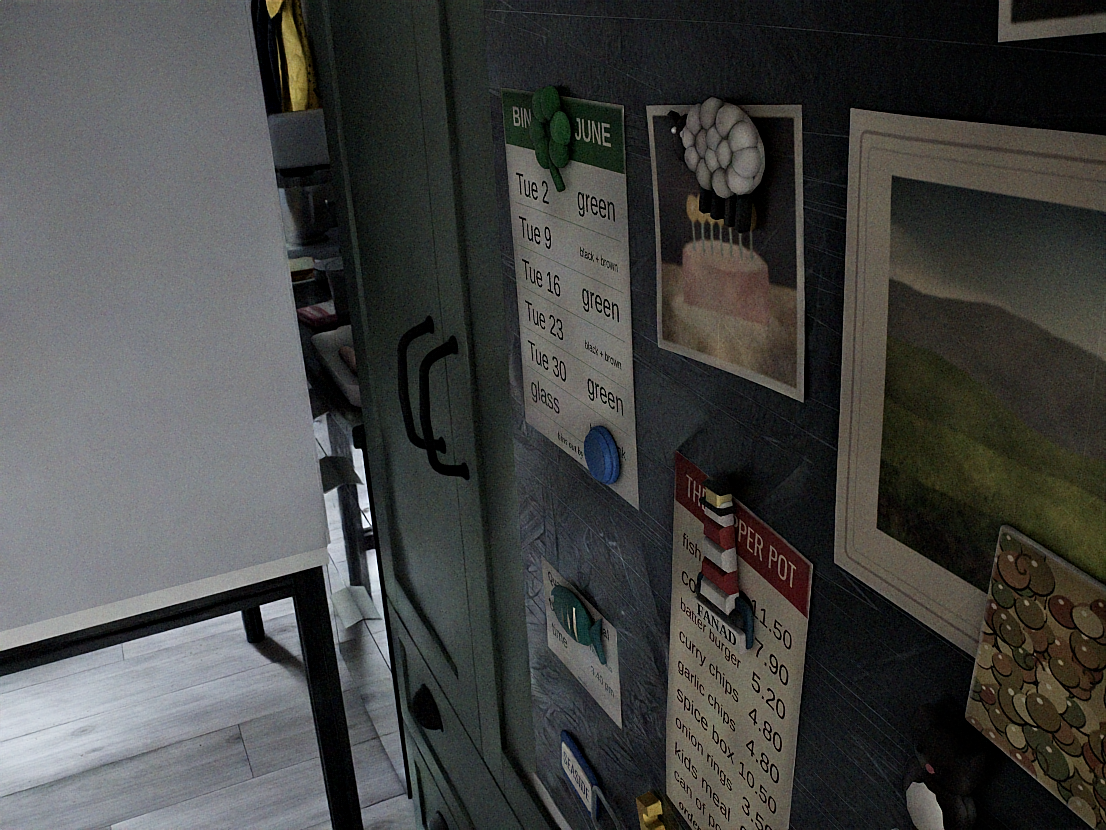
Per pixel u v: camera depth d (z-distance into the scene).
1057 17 0.250
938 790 0.340
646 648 0.547
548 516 0.639
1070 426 0.271
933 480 0.321
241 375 1.392
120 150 1.239
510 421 1.051
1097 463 0.265
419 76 1.060
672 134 0.418
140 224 1.276
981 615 0.315
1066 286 0.263
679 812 0.553
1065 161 0.256
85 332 1.293
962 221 0.288
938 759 0.334
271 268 1.360
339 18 1.320
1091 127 0.249
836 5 0.319
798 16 0.335
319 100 3.945
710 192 0.396
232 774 2.277
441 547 1.408
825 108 0.333
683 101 0.407
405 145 1.151
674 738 0.536
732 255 0.397
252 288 1.359
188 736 2.396
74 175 1.228
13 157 1.196
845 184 0.332
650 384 0.481
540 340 0.589
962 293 0.294
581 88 0.482
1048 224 0.264
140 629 1.473
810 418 0.375
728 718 0.479
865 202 0.322
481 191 0.990
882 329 0.327
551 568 0.653
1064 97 0.254
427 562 1.499
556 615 0.640
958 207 0.288
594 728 0.643
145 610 1.456
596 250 0.502
